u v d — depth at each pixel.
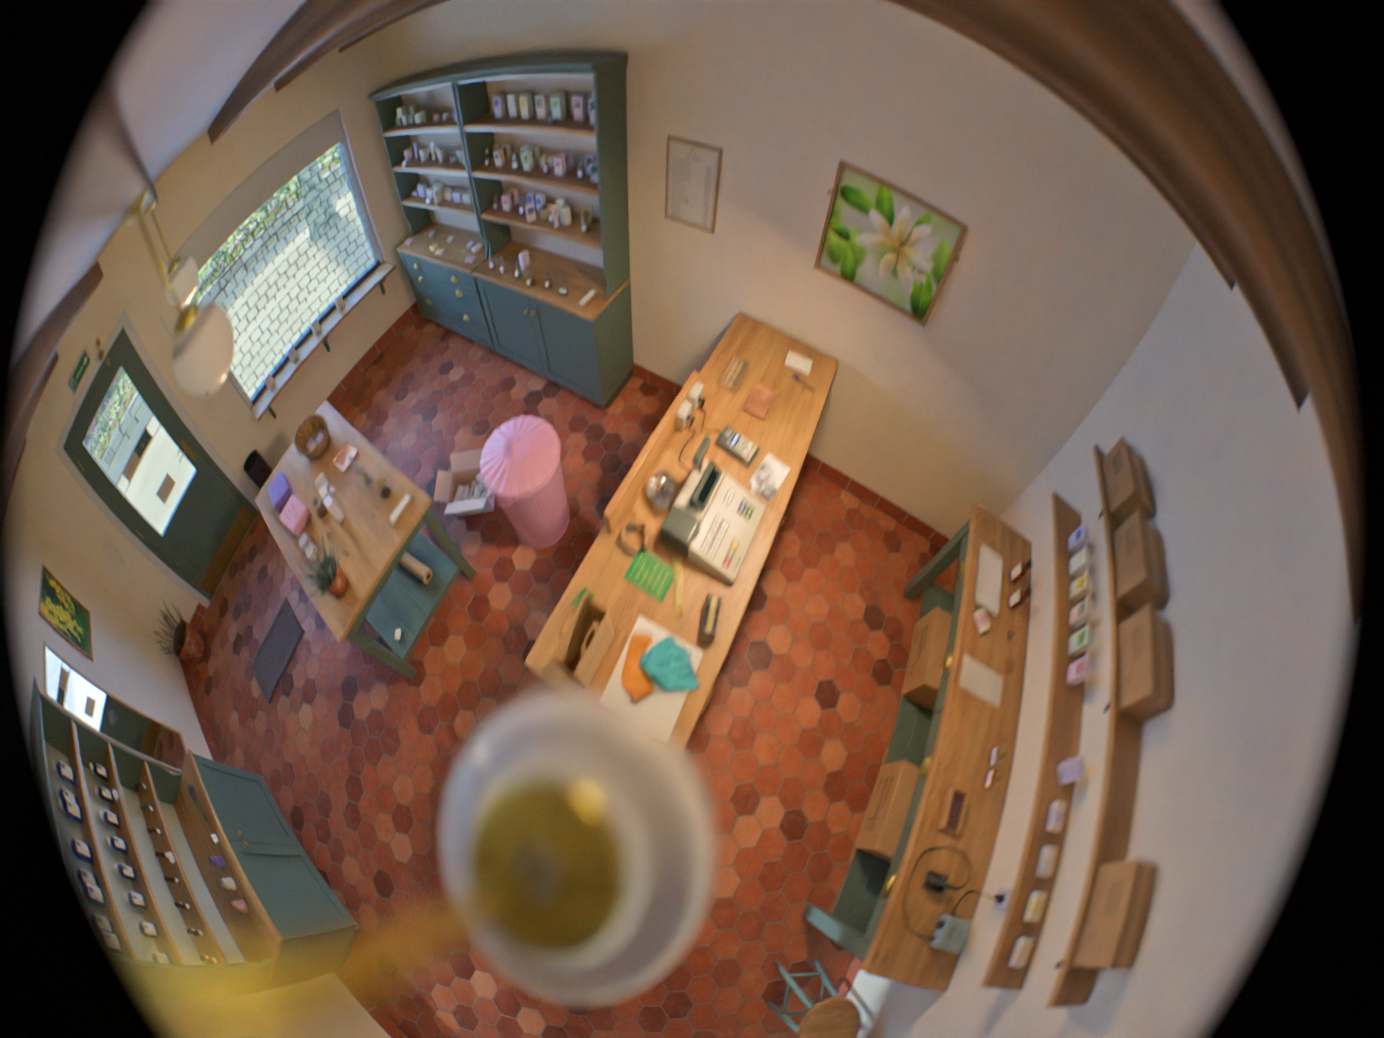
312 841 1.649
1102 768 0.836
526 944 0.169
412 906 1.636
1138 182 0.738
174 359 0.474
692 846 0.246
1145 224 0.818
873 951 1.073
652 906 0.213
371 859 1.708
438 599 2.307
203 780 1.046
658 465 1.918
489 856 0.187
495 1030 1.360
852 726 2.303
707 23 1.359
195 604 2.016
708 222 2.164
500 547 2.697
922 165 1.389
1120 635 0.853
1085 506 1.448
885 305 1.970
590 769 0.246
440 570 2.382
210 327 0.541
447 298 3.209
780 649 2.506
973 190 1.323
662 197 2.186
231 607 2.226
